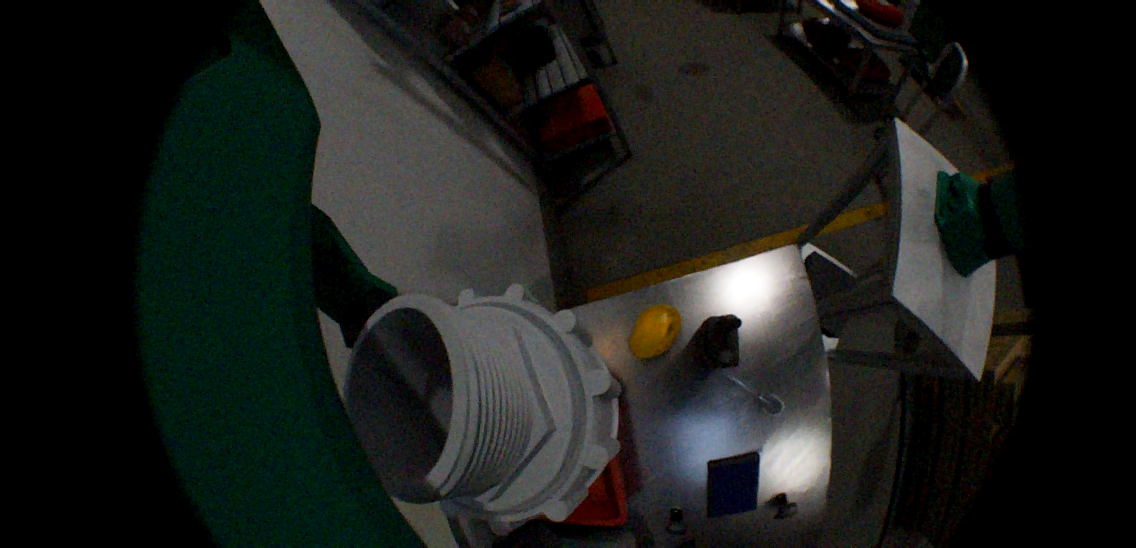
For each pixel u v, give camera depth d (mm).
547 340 71
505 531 52
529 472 56
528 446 54
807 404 273
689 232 1276
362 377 52
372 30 381
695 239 1259
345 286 53
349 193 395
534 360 69
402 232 532
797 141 1079
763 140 1168
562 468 58
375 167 465
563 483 56
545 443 59
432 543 280
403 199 546
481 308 81
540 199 1365
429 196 637
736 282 348
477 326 56
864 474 620
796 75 1081
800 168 1066
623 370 390
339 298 53
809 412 268
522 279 1007
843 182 943
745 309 338
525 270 1045
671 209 1328
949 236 132
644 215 1378
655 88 1481
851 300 339
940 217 148
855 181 420
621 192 1448
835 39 724
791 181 1085
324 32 225
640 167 1429
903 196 202
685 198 1307
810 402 271
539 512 53
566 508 53
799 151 1072
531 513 54
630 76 1575
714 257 1211
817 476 233
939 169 142
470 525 377
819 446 247
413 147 592
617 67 1637
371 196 453
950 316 133
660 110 1440
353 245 399
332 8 207
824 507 206
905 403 575
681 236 1288
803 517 219
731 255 1179
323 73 273
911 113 598
